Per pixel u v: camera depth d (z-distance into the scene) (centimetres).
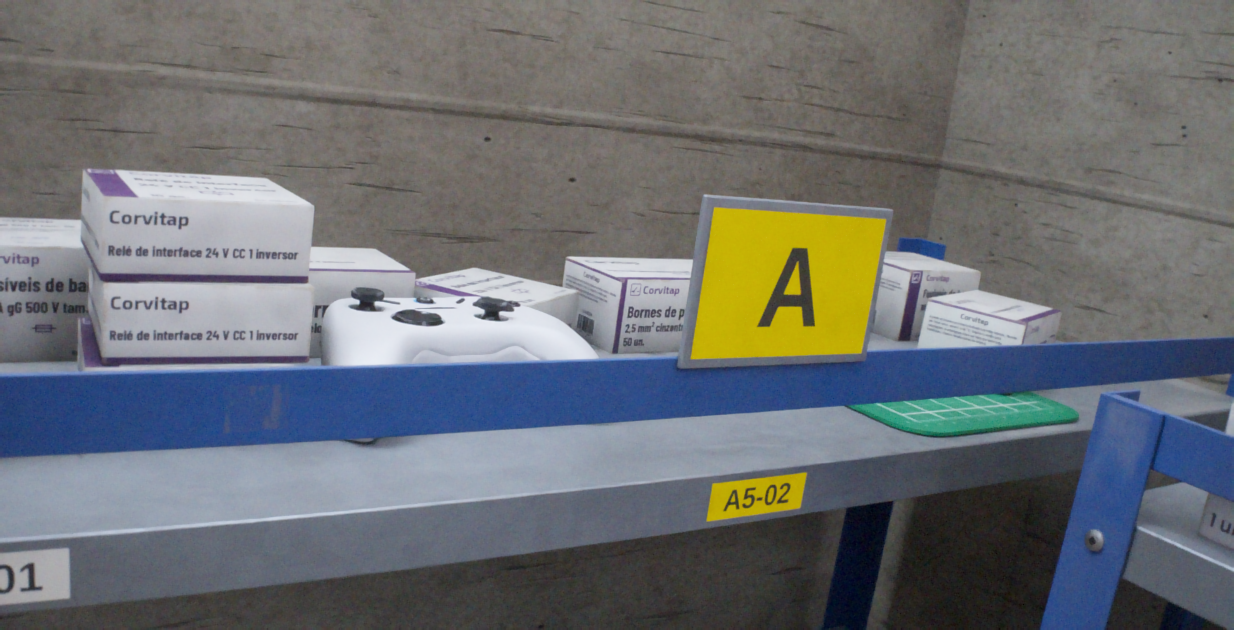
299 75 81.0
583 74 94.2
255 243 45.8
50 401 34.7
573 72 93.6
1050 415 69.6
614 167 98.3
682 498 50.9
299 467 45.2
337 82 82.8
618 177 98.8
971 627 117.3
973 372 60.6
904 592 125.8
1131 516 51.5
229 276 45.6
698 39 99.7
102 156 74.8
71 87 72.5
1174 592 49.8
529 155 93.4
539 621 106.8
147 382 36.3
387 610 97.0
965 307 74.3
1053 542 108.6
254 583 40.3
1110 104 103.2
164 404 36.8
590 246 99.0
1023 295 112.1
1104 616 52.6
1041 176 110.2
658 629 116.0
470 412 43.6
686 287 73.7
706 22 99.7
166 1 74.5
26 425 34.4
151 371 36.3
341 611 94.5
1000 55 114.4
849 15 108.8
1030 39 111.1
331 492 43.2
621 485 48.8
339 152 84.3
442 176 89.5
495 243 93.7
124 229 42.7
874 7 110.4
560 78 93.1
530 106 92.2
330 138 83.6
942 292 89.8
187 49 76.2
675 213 103.2
